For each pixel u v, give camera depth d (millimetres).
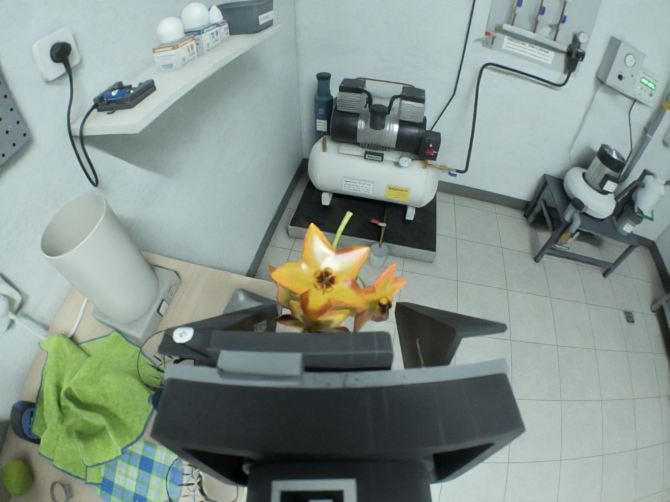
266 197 1516
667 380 1060
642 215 1125
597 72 1039
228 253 1214
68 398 314
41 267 389
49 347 365
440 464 104
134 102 397
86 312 440
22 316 346
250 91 1080
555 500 820
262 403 70
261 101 1199
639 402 1025
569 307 1431
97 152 483
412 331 141
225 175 1063
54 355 353
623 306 1415
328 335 82
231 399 70
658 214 1485
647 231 1635
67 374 359
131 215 633
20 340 338
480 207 1896
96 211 358
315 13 1239
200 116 818
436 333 106
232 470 98
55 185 396
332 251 147
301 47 1404
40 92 304
